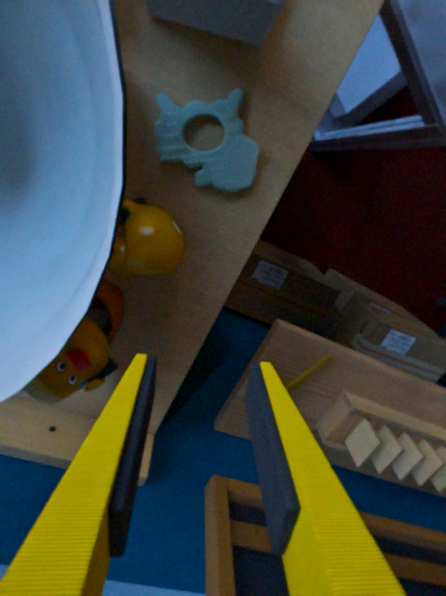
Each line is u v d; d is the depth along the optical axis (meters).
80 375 0.258
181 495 0.426
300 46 0.285
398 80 0.953
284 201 1.222
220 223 0.345
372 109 0.990
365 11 0.278
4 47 0.199
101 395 0.429
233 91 0.288
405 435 0.537
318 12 0.275
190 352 0.411
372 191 1.234
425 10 0.419
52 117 0.208
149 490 0.412
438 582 0.459
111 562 0.328
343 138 0.825
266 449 0.053
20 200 0.235
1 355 0.175
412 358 1.045
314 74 0.294
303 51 0.286
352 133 0.789
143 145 0.307
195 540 0.385
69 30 0.162
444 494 0.690
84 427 0.424
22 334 0.179
